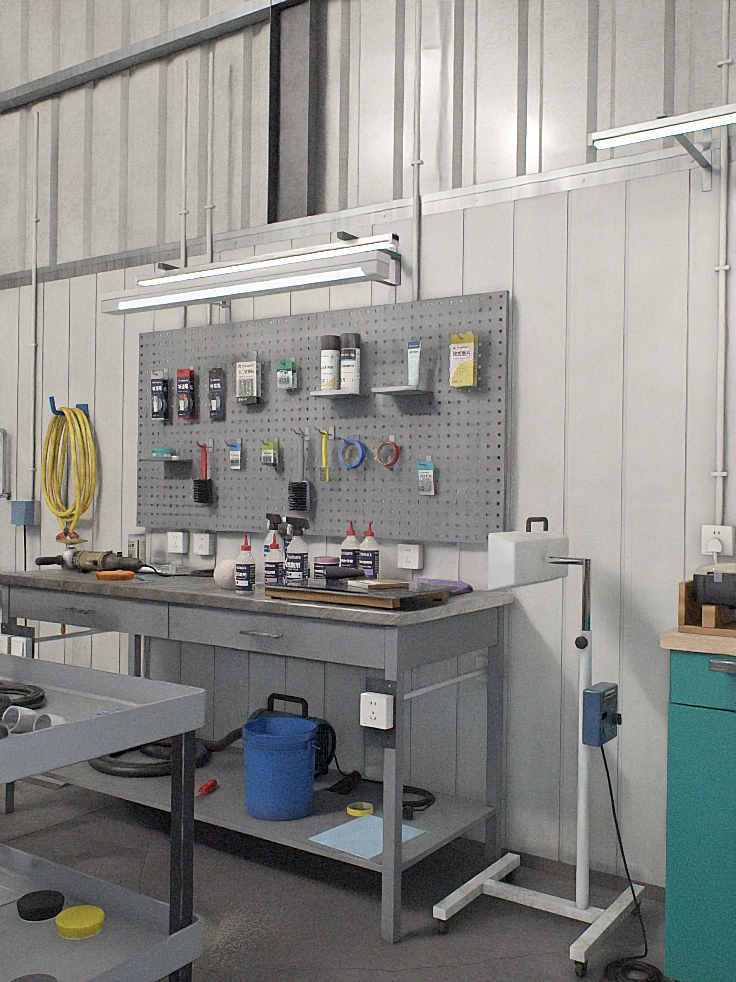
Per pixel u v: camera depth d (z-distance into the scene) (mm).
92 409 4323
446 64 3386
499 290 3172
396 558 3394
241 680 3803
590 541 2987
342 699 3523
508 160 3245
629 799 2911
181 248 3981
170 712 1459
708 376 2788
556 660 3048
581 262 3011
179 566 3819
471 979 2383
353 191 3645
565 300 3040
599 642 2968
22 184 4777
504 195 3163
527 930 2654
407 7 3513
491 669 3090
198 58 4075
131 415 4177
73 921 1562
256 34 3928
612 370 2951
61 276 4452
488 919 2719
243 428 3744
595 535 2978
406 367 3320
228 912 2740
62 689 1729
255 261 3356
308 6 3696
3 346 4701
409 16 3508
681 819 2231
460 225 3258
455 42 3371
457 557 3254
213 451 3834
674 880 2239
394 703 2562
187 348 3920
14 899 1693
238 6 3846
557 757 3044
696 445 2805
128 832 3363
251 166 3937
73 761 1308
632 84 3004
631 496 2914
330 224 3569
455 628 2842
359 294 3493
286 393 3623
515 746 3127
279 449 3640
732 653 2155
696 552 2803
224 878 2978
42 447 4530
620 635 2934
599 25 3096
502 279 3166
